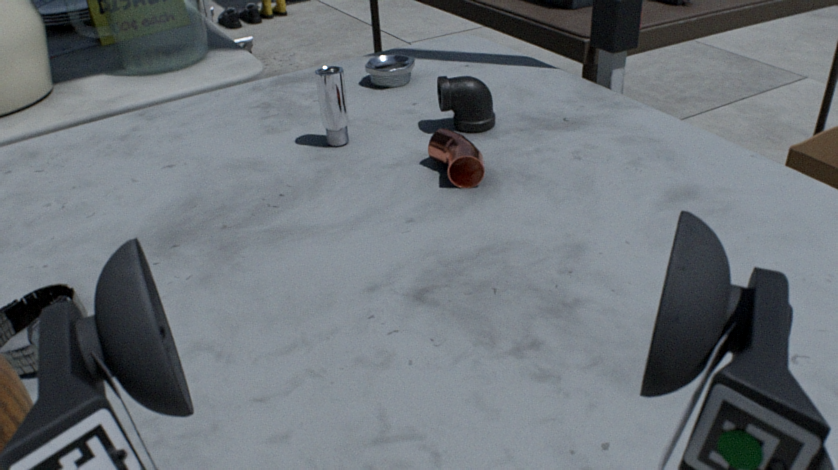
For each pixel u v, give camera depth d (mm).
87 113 738
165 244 486
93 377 126
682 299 115
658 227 469
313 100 718
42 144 667
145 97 766
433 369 362
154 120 700
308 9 4103
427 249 462
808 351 354
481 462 308
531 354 368
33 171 612
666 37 1021
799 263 423
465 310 403
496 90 713
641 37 992
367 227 490
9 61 719
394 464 310
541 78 738
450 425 328
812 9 1195
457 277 432
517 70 764
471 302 410
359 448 319
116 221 519
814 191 500
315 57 3236
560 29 998
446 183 541
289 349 382
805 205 483
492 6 1135
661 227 469
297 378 362
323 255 462
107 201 549
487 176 547
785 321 110
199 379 364
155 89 787
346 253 463
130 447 109
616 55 736
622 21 703
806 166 1275
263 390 355
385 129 640
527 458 308
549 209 498
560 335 379
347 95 725
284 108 703
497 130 624
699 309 115
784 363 102
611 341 372
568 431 320
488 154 582
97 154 634
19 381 184
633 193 511
